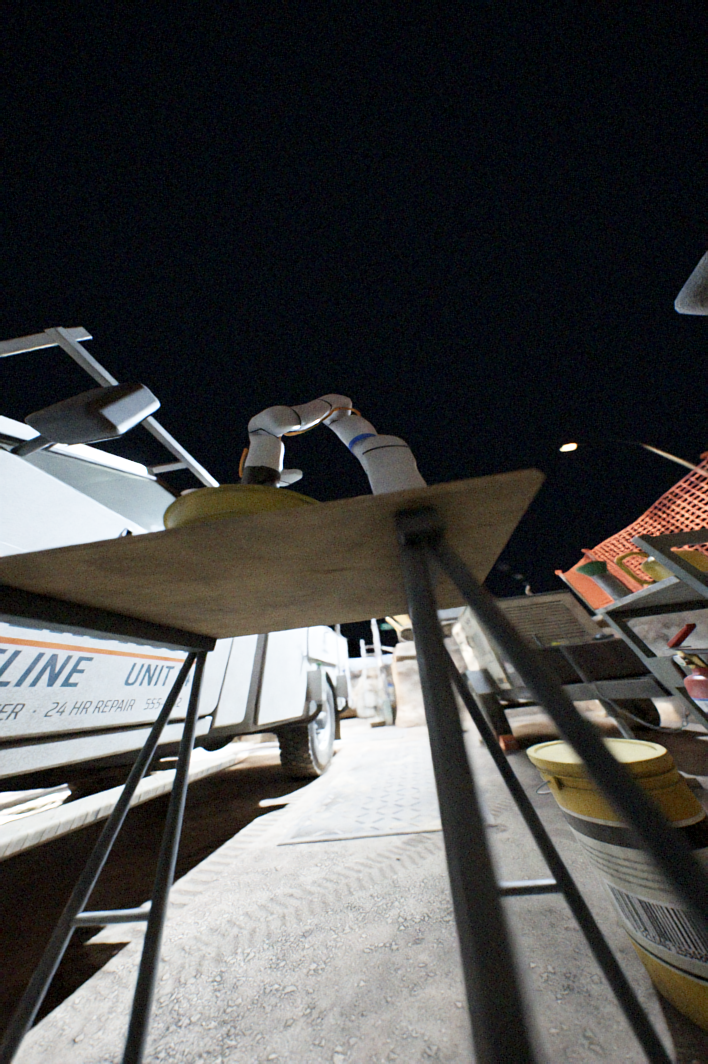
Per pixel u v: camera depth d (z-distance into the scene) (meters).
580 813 0.573
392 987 0.512
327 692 2.562
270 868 0.933
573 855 0.819
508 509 0.294
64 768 0.979
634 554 1.050
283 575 0.384
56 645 0.679
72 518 0.796
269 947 0.628
